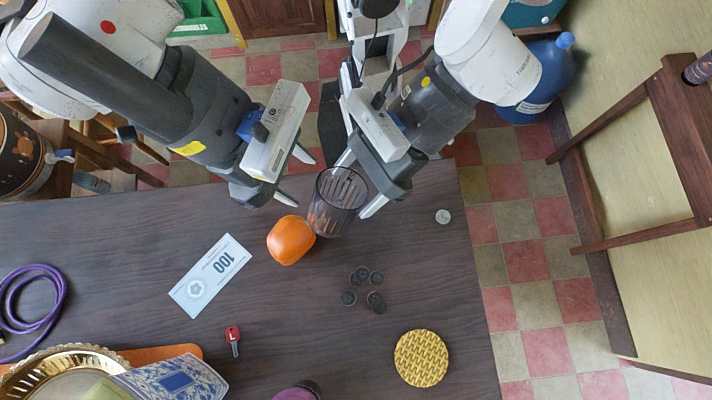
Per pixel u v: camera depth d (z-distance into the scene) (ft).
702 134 3.174
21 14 0.877
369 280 2.032
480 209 5.540
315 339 1.954
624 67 4.283
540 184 5.646
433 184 2.197
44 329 1.978
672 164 3.786
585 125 5.087
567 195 5.593
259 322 1.981
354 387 1.887
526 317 5.095
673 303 3.966
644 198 4.196
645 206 4.194
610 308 4.894
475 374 1.900
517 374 4.890
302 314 1.991
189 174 5.733
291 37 6.330
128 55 0.807
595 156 4.950
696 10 3.365
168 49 0.914
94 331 1.973
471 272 2.048
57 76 0.682
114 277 2.054
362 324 1.974
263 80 6.208
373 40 2.966
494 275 5.260
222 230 2.126
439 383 1.889
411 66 1.187
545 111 5.953
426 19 6.159
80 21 0.735
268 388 1.888
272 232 1.902
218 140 1.029
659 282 4.126
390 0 2.666
